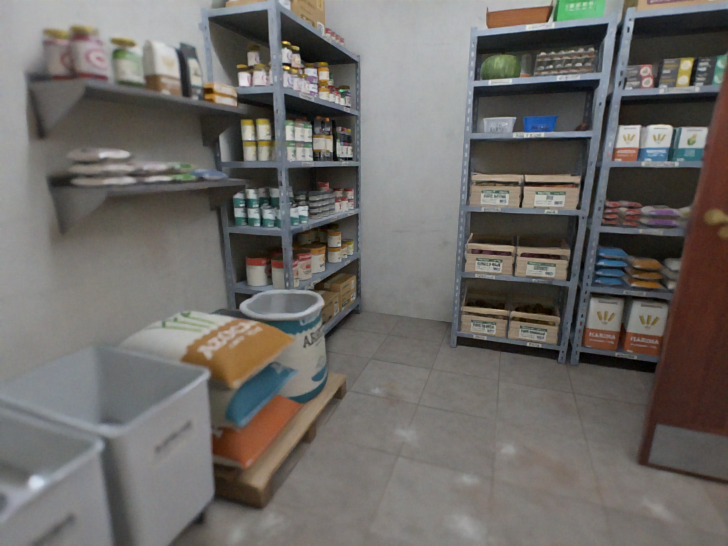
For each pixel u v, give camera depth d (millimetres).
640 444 1678
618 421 1968
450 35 2661
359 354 2655
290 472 1649
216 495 1533
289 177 2944
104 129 1585
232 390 1487
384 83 2884
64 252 1483
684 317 1477
